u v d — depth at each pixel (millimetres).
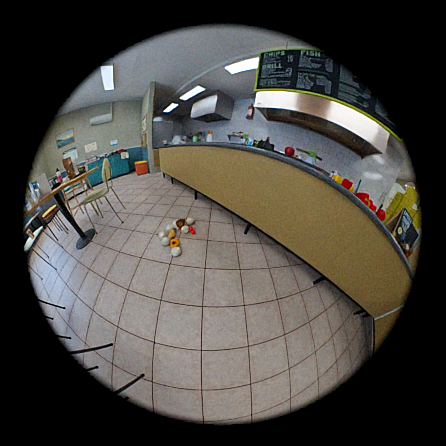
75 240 441
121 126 1471
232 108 2112
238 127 2477
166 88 1074
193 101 1996
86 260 406
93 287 306
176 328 378
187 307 502
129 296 422
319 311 459
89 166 1178
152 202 1338
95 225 731
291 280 735
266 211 790
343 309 380
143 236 850
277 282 719
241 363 242
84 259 398
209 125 3079
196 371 180
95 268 419
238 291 644
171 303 495
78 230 428
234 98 1768
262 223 867
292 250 742
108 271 471
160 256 743
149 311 406
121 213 1023
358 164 754
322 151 1341
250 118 2004
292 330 388
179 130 4098
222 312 514
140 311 381
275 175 611
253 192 800
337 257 445
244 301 588
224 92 1481
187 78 830
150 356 179
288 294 630
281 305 560
